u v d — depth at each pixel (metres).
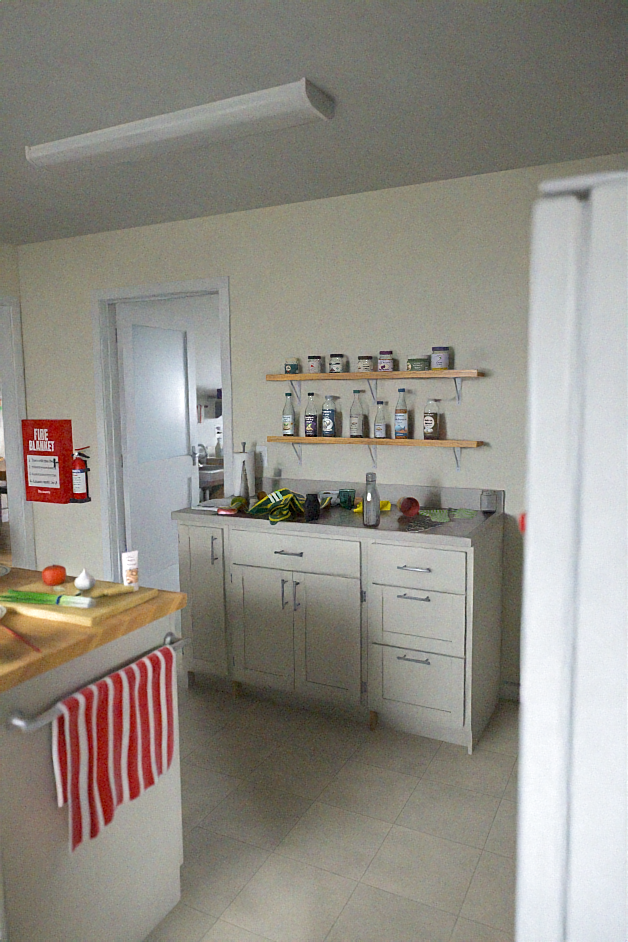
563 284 0.939
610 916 1.001
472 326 3.127
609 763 0.979
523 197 2.969
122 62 1.968
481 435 3.162
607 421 0.932
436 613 2.717
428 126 2.477
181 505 4.966
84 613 1.695
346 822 2.325
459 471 3.223
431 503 3.286
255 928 1.872
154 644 1.830
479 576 2.747
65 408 4.343
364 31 1.814
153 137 2.388
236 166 2.893
